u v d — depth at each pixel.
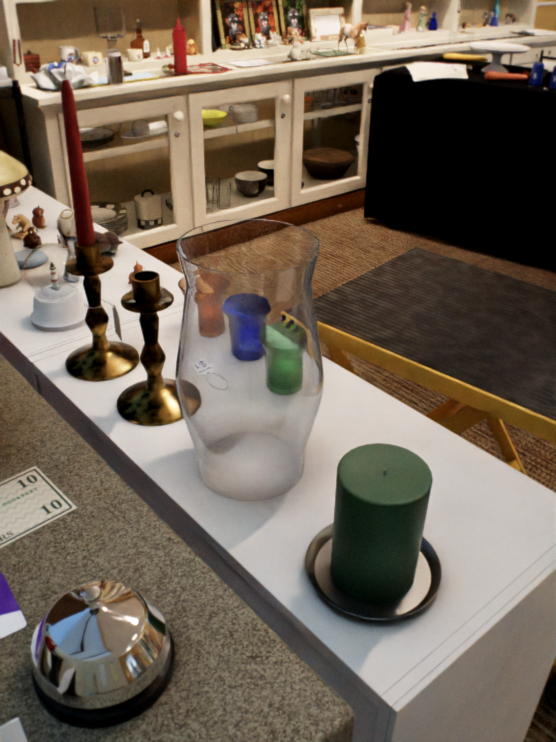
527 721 0.822
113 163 3.224
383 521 0.523
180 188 2.988
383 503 0.515
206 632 0.440
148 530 0.513
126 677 0.379
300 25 3.457
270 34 3.313
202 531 0.651
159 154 3.362
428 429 0.781
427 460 0.735
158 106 2.758
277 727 0.387
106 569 0.481
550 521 0.661
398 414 0.804
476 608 0.574
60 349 0.913
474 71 3.197
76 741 0.377
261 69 2.954
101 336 0.863
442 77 3.030
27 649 0.426
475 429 2.123
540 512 0.671
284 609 0.577
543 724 1.326
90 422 0.790
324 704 0.399
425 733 0.565
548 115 2.811
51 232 1.257
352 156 3.683
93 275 0.799
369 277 1.516
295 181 3.402
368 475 0.546
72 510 0.529
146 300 0.730
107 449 0.786
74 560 0.487
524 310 1.399
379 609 0.568
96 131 2.837
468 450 0.750
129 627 0.388
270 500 0.680
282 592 0.586
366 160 3.666
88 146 2.653
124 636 0.384
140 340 0.936
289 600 0.579
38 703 0.395
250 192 3.387
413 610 0.558
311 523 0.655
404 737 0.533
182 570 0.482
